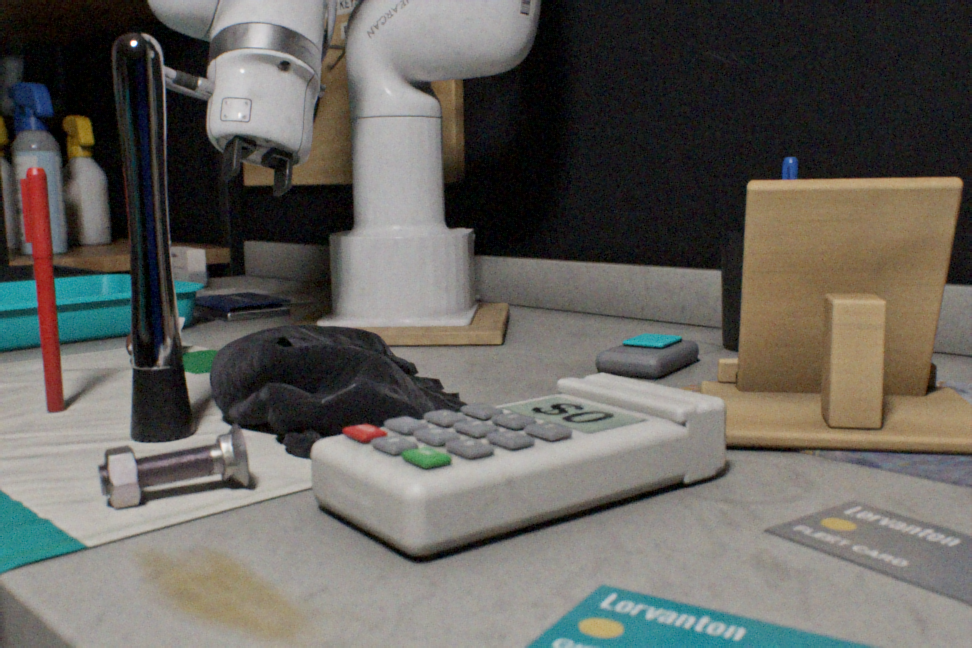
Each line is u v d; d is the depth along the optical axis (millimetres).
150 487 415
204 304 952
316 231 1299
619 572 320
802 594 301
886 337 507
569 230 969
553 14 953
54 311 550
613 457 375
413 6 768
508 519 346
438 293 807
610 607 291
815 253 489
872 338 448
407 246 791
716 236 846
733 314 719
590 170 941
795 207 478
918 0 700
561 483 359
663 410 403
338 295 824
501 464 345
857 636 273
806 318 510
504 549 342
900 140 721
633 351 640
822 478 416
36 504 396
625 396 422
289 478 425
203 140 1497
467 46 752
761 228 487
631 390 440
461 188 1079
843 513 369
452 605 297
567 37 943
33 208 538
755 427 463
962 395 560
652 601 295
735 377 562
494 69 770
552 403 432
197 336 843
